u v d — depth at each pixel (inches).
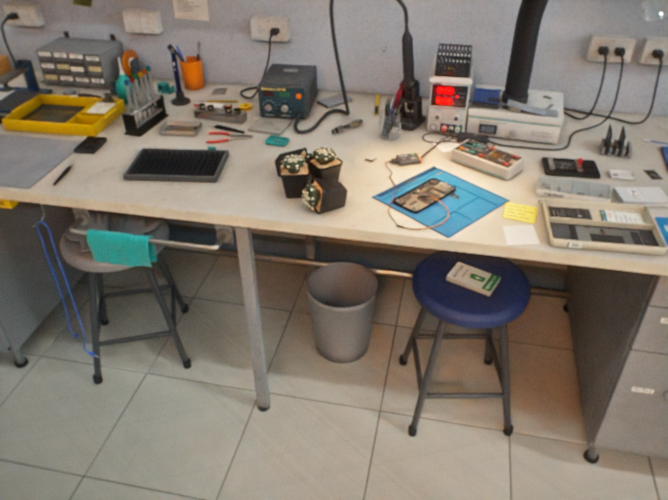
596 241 52.16
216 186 60.60
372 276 81.07
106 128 71.76
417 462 70.05
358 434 73.21
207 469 69.43
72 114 74.11
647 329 55.31
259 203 57.95
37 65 88.32
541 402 77.03
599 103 75.12
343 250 96.67
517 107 66.60
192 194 59.36
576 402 77.01
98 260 62.51
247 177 62.06
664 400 59.88
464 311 62.01
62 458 70.67
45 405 76.97
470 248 52.92
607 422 63.25
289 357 83.54
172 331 78.82
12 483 68.08
